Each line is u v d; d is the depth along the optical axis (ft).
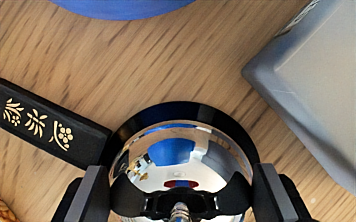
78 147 0.482
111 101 0.503
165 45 0.492
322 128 0.277
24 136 0.478
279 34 0.432
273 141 0.507
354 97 0.270
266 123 0.503
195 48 0.492
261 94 0.477
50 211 0.526
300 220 0.276
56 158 0.515
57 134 0.480
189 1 0.458
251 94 0.499
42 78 0.500
